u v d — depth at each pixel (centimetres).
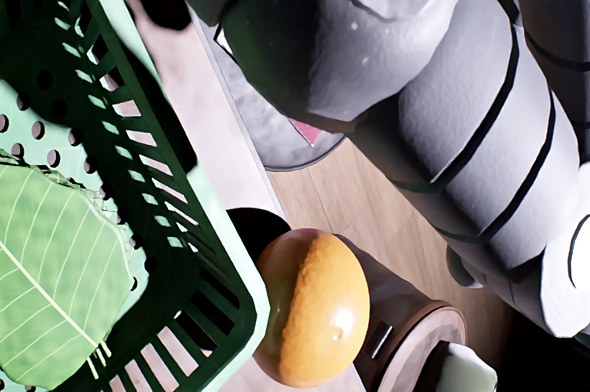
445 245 159.3
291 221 117.4
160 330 23.0
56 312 17.7
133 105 20.7
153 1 20.1
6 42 15.8
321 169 119.0
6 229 15.7
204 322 22.4
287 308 21.5
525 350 241.7
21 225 16.1
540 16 5.8
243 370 28.2
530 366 257.4
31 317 17.0
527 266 5.3
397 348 85.2
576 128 6.8
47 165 18.6
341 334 22.0
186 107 22.3
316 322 21.4
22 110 17.6
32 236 16.5
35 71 17.3
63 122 18.7
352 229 130.3
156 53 20.8
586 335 6.7
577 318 5.6
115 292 19.3
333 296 21.9
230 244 19.2
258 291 20.6
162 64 21.1
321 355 21.7
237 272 19.8
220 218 18.7
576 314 5.6
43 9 16.3
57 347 18.0
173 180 18.4
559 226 5.1
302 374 22.1
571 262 5.3
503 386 234.4
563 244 5.3
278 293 21.8
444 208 5.1
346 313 22.1
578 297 5.6
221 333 21.6
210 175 23.9
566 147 5.0
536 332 246.4
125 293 19.6
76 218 17.6
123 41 14.8
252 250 26.5
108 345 22.3
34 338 17.2
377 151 5.1
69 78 18.4
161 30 20.7
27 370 17.2
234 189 24.9
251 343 21.1
